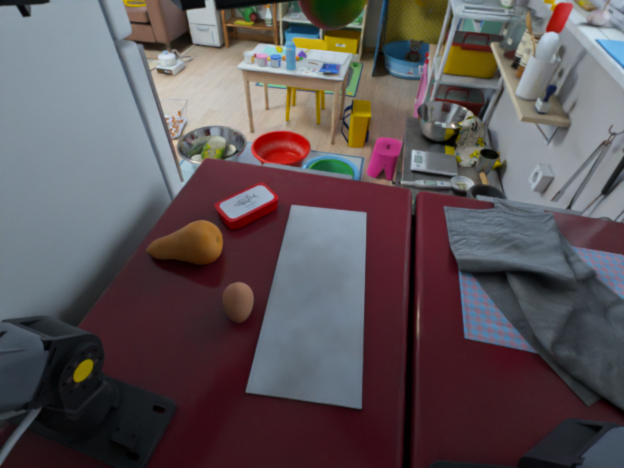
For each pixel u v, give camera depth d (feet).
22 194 1.498
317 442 1.245
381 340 1.520
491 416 1.317
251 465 1.193
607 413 1.331
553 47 3.623
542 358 1.478
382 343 1.511
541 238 1.938
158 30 11.232
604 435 0.807
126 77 2.003
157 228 1.954
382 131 8.869
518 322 1.584
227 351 1.471
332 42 11.805
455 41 5.717
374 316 1.601
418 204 2.163
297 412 1.313
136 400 1.295
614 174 2.715
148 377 1.389
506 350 1.500
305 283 1.708
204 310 1.603
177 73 11.039
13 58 1.361
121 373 1.397
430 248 1.895
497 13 5.118
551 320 1.513
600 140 3.055
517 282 1.672
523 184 4.412
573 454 0.835
